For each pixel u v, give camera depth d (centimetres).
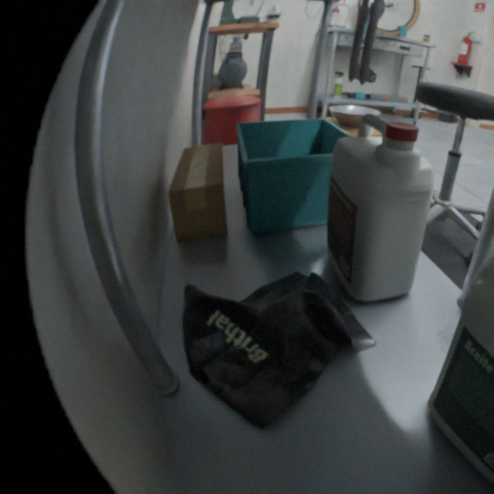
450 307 55.4
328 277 55.8
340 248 51.1
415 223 47.4
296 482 23.9
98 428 7.5
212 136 116.0
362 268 47.4
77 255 14.8
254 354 36.8
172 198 47.8
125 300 19.4
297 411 32.2
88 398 8.6
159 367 24.7
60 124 7.0
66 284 11.0
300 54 265.3
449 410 30.8
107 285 17.0
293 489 23.0
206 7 70.3
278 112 285.0
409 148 42.3
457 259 110.5
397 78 341.0
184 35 63.6
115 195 28.7
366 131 52.0
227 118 113.8
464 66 349.2
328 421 32.2
